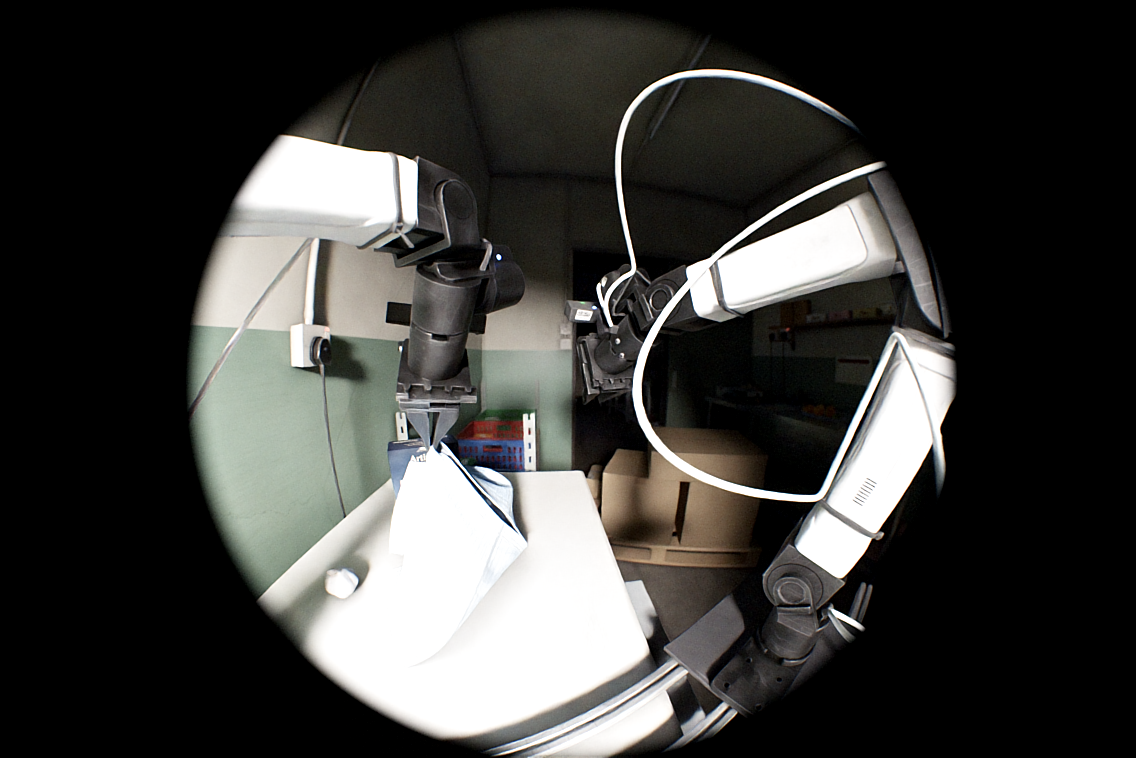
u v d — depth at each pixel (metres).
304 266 0.390
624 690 0.174
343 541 0.358
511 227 2.070
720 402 2.066
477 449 1.267
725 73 0.096
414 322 0.211
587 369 0.428
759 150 1.389
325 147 0.087
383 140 0.535
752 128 1.193
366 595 0.260
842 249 0.133
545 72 0.972
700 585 1.115
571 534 0.464
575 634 0.252
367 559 0.332
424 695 0.147
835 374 1.489
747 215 2.253
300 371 0.409
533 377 2.229
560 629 0.259
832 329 1.497
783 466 1.968
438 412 0.259
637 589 0.345
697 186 2.045
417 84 0.578
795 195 1.601
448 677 0.176
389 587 0.287
